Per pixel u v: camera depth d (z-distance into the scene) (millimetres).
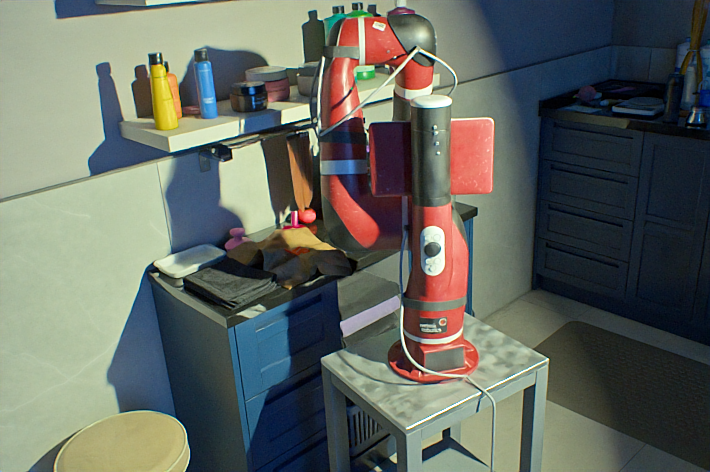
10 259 1598
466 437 2356
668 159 2630
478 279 2979
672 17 3023
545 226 3133
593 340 2862
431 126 1341
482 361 1575
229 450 1821
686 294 2738
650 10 3082
